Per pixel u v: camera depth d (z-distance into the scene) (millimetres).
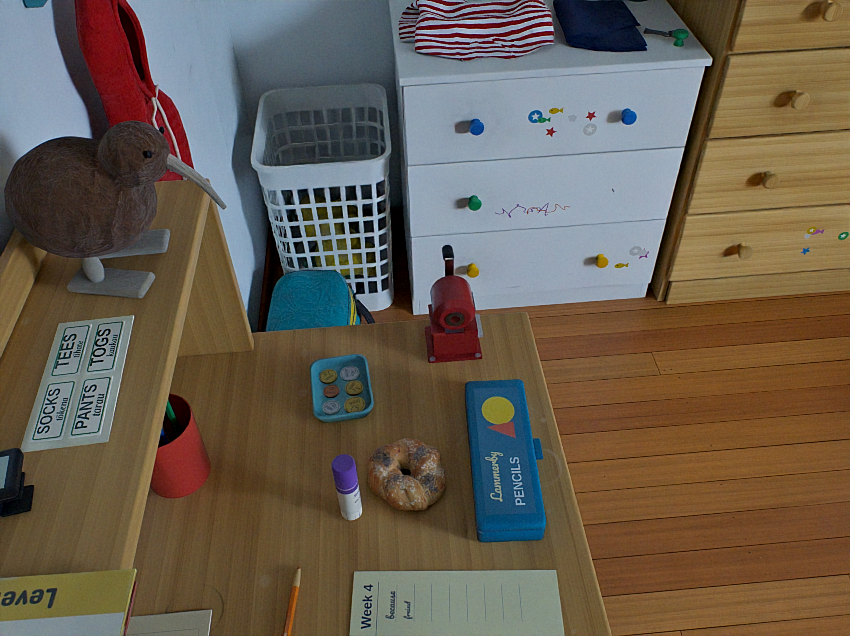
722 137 1698
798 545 1547
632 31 1649
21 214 625
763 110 1655
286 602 751
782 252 1963
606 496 1643
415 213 1802
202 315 948
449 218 1821
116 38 851
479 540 789
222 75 1759
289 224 1841
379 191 2274
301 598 754
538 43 1621
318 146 2147
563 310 2066
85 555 503
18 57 759
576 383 1877
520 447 836
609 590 1490
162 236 736
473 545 790
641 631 1430
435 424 905
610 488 1657
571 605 741
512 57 1593
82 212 620
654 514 1608
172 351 641
